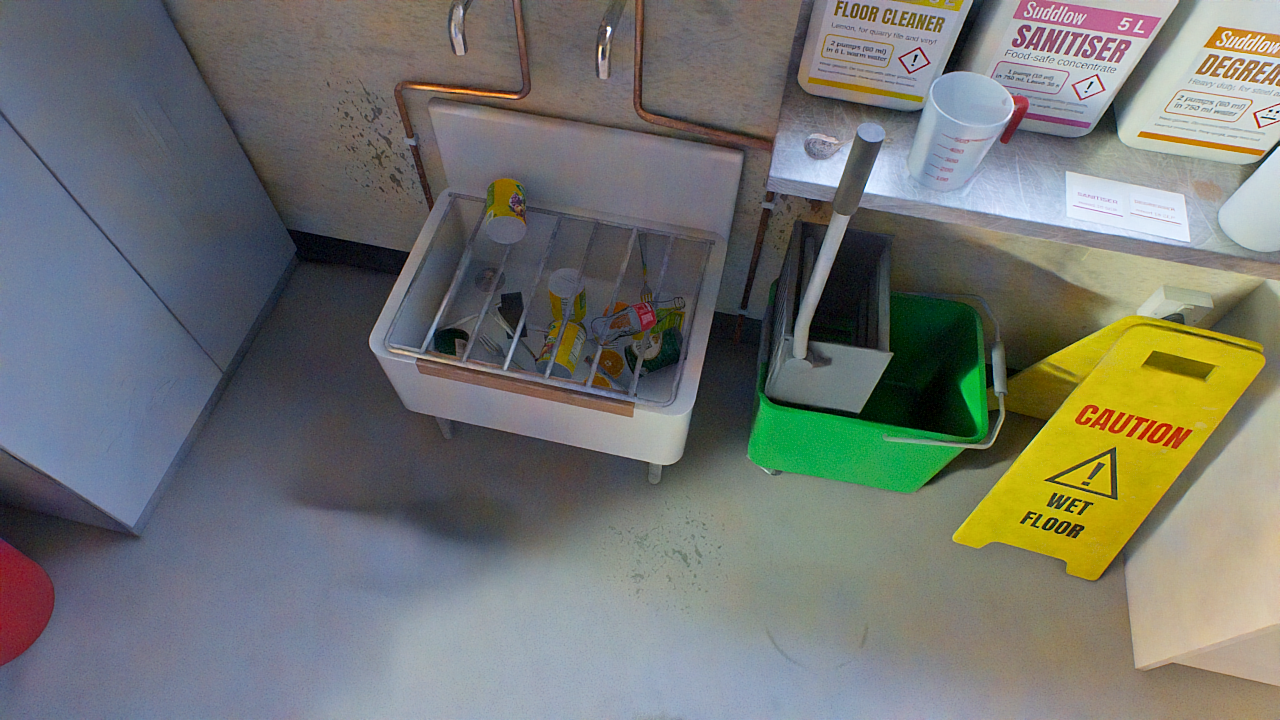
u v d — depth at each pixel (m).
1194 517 1.435
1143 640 1.512
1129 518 1.468
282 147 1.670
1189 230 0.978
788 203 1.478
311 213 1.851
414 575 1.591
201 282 1.624
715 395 1.826
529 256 1.693
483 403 1.449
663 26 1.218
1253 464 1.311
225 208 1.653
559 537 1.639
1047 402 1.656
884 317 1.283
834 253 1.024
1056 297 1.530
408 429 1.765
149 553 1.605
